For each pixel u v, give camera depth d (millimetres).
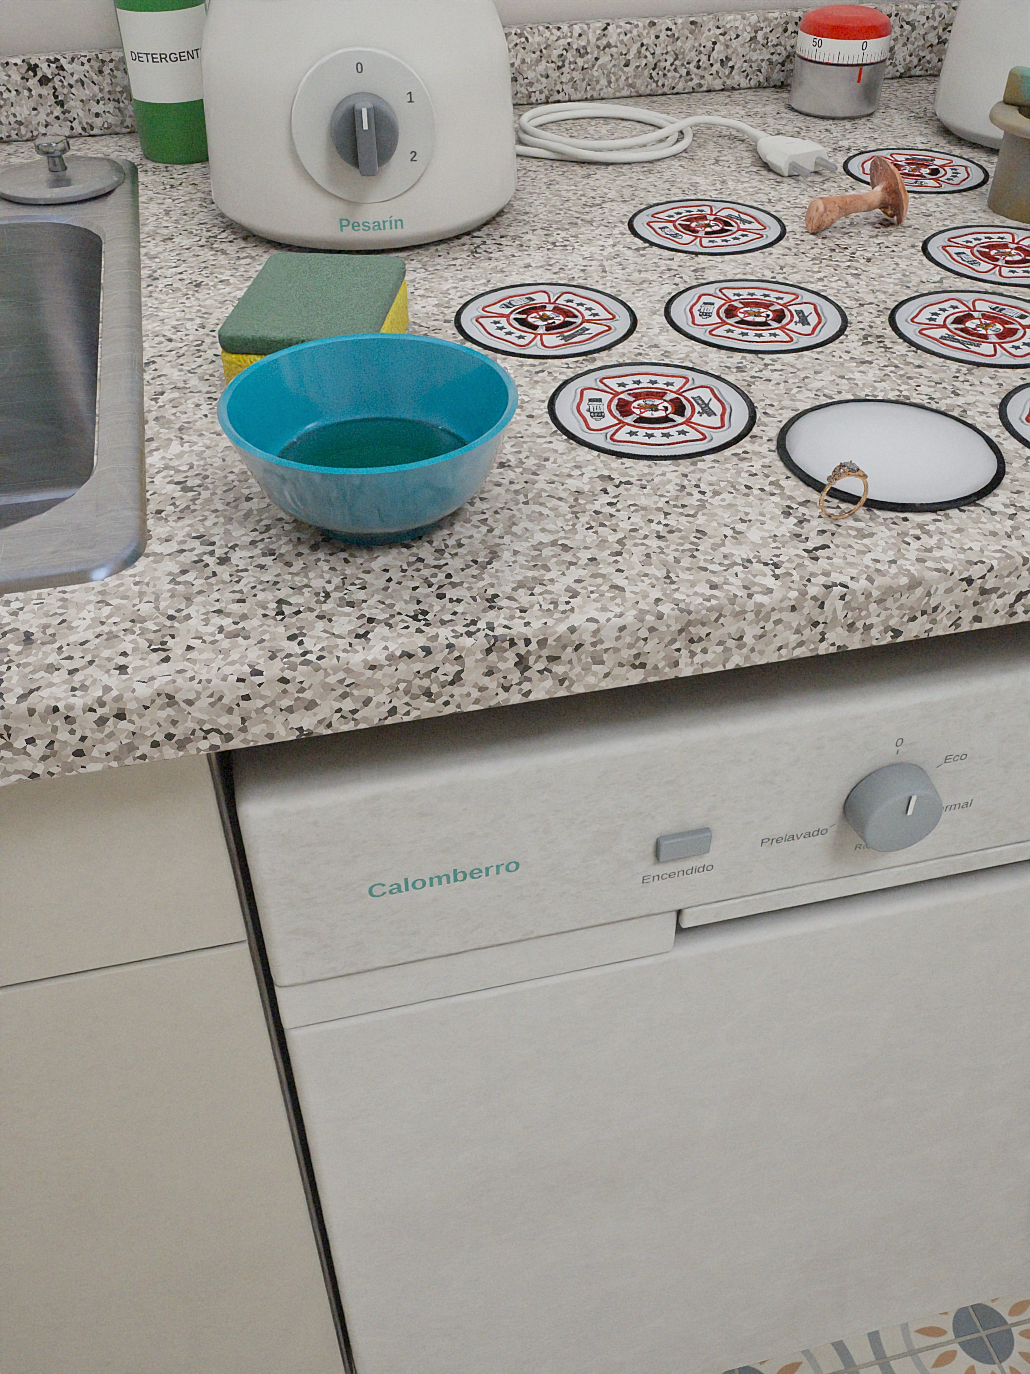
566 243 668
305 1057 573
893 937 627
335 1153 631
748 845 545
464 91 622
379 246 649
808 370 548
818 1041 675
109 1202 623
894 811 525
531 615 409
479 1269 752
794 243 667
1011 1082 763
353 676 394
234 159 641
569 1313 825
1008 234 675
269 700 392
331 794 468
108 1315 694
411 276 633
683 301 607
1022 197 683
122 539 438
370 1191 663
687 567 430
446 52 608
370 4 587
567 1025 607
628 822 516
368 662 392
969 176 750
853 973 640
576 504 462
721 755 503
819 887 578
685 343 570
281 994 540
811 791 531
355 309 523
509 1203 708
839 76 825
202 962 524
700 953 596
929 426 503
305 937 513
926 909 618
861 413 512
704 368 550
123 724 384
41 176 725
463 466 408
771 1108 711
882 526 449
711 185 740
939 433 499
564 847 516
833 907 611
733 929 601
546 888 530
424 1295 757
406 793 474
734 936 599
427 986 561
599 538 444
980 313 593
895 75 923
